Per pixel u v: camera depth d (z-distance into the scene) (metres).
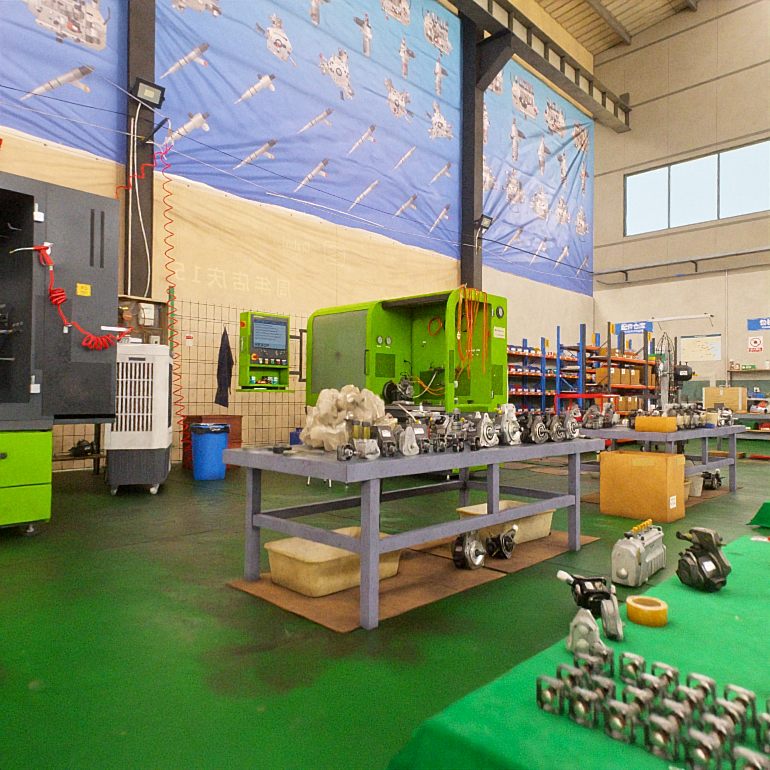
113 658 1.758
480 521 2.444
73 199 3.377
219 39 7.298
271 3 7.836
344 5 8.783
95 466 5.776
